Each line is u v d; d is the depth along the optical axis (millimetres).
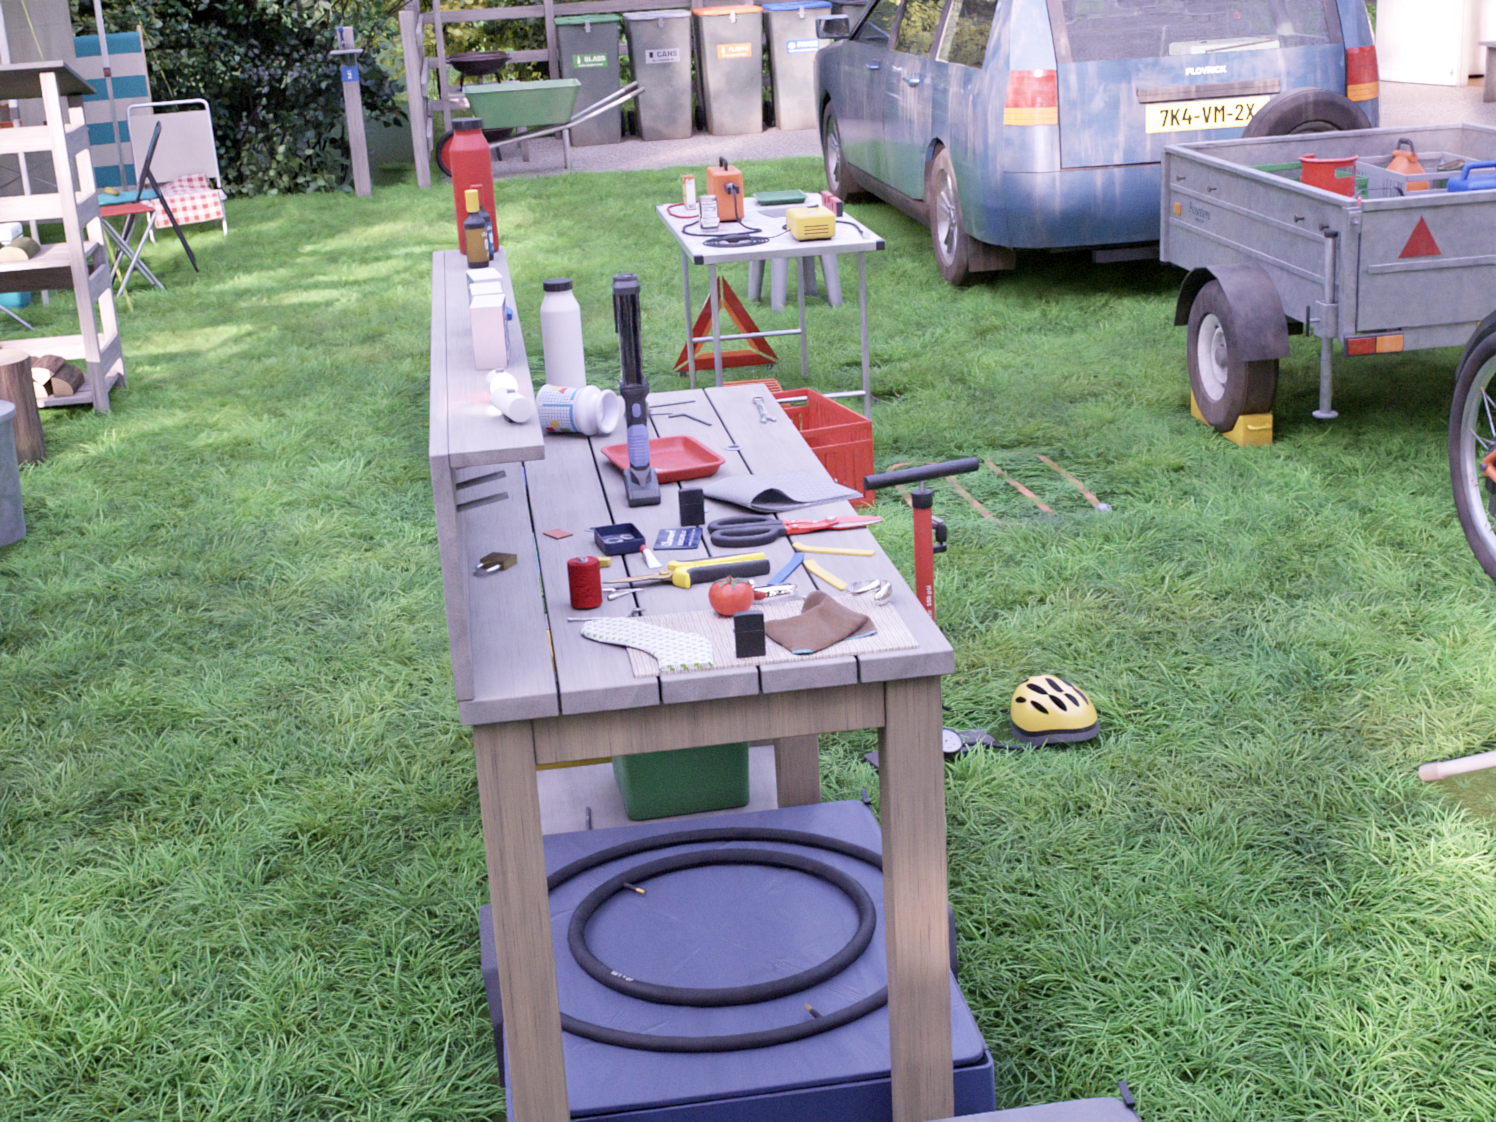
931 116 9178
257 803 4177
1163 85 8191
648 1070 2745
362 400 7616
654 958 3039
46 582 5710
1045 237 8347
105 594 5521
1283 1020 3129
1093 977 3312
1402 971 3232
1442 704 4292
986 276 9098
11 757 4447
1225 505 5632
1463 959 3226
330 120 13708
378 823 4026
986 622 4871
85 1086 3135
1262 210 6334
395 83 14495
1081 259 9608
